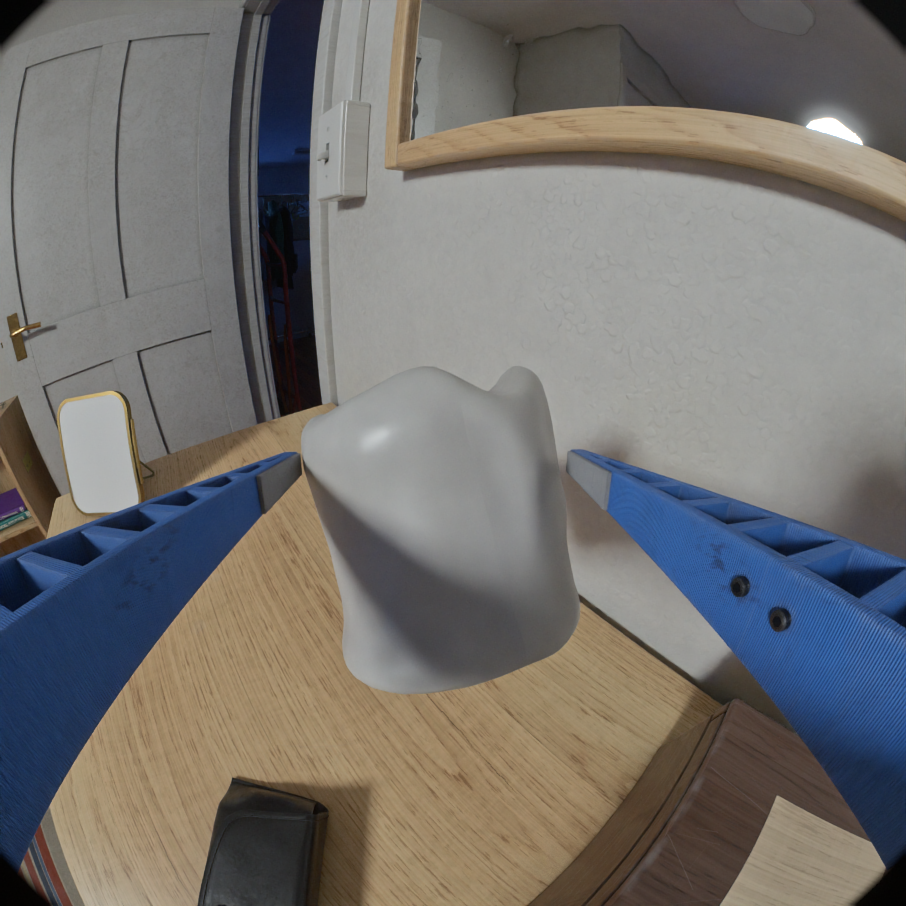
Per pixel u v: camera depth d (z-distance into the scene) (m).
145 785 0.118
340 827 0.134
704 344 0.169
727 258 0.141
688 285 0.164
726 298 0.150
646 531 0.061
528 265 0.240
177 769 0.137
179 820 0.108
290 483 0.089
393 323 0.394
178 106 0.615
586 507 0.271
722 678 0.203
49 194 0.472
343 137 0.300
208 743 0.160
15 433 0.658
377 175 0.328
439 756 0.180
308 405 2.420
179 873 0.076
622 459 0.234
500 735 0.193
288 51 1.188
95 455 0.296
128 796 0.105
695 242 0.151
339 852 0.120
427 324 0.349
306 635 0.245
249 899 0.070
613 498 0.075
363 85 0.289
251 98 0.768
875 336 0.092
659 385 0.198
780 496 0.155
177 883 0.069
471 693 0.218
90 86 0.359
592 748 0.181
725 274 0.146
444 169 0.261
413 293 0.350
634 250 0.180
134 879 0.056
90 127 0.448
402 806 0.150
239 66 0.665
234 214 0.973
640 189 0.161
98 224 0.643
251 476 0.070
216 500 0.056
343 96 0.321
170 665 0.199
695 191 0.138
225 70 0.625
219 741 0.163
